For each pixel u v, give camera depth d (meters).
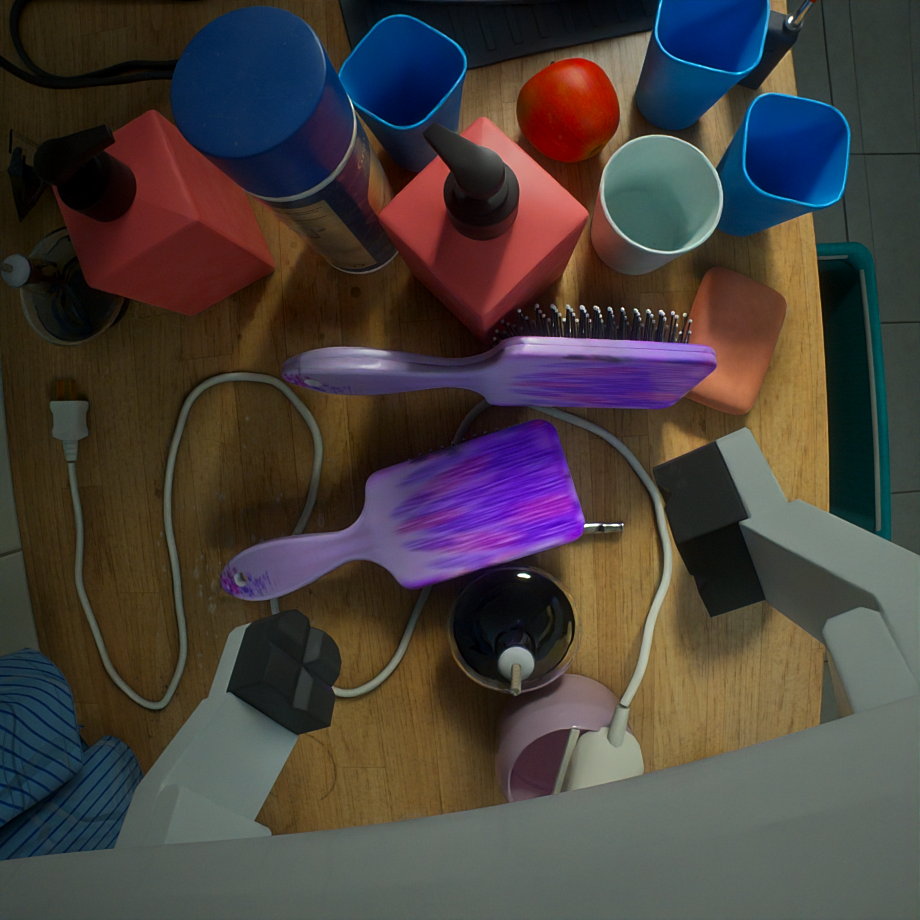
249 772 0.100
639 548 0.427
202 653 0.455
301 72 0.208
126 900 0.064
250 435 0.437
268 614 0.448
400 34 0.322
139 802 0.088
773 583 0.072
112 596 0.456
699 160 0.323
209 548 0.447
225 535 0.445
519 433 0.384
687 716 0.436
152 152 0.294
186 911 0.059
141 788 0.090
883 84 1.211
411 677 0.446
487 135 0.285
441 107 0.314
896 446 1.287
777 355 0.408
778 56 0.346
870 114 1.220
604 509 0.426
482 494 0.388
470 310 0.298
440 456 0.389
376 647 0.445
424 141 0.343
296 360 0.338
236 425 0.437
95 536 0.452
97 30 0.415
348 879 0.053
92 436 0.445
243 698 0.101
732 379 0.386
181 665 0.452
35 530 0.456
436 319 0.421
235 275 0.394
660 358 0.328
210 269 0.365
